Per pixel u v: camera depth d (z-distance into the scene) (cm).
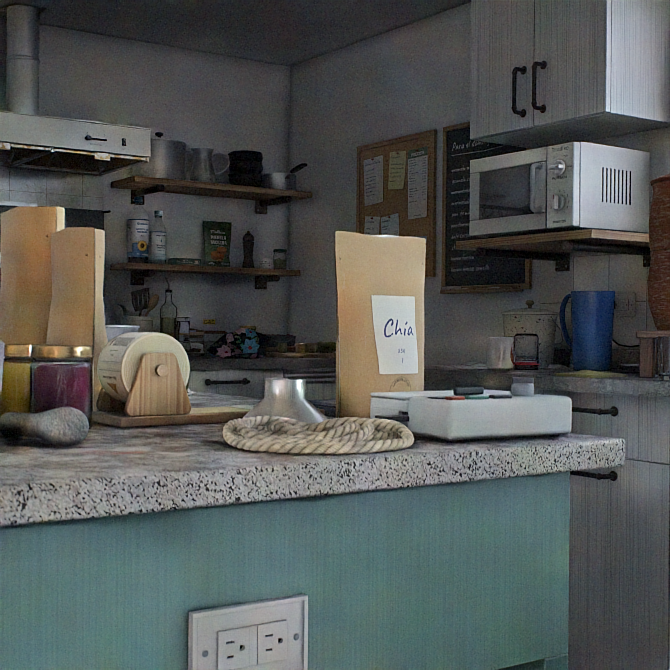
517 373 296.7
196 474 88.0
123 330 174.4
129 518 89.0
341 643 101.3
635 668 264.0
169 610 91.2
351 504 101.8
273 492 92.2
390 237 138.1
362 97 453.3
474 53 347.8
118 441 110.8
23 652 84.1
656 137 329.6
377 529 103.6
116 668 88.5
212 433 120.0
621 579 267.5
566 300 331.6
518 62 331.5
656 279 278.0
